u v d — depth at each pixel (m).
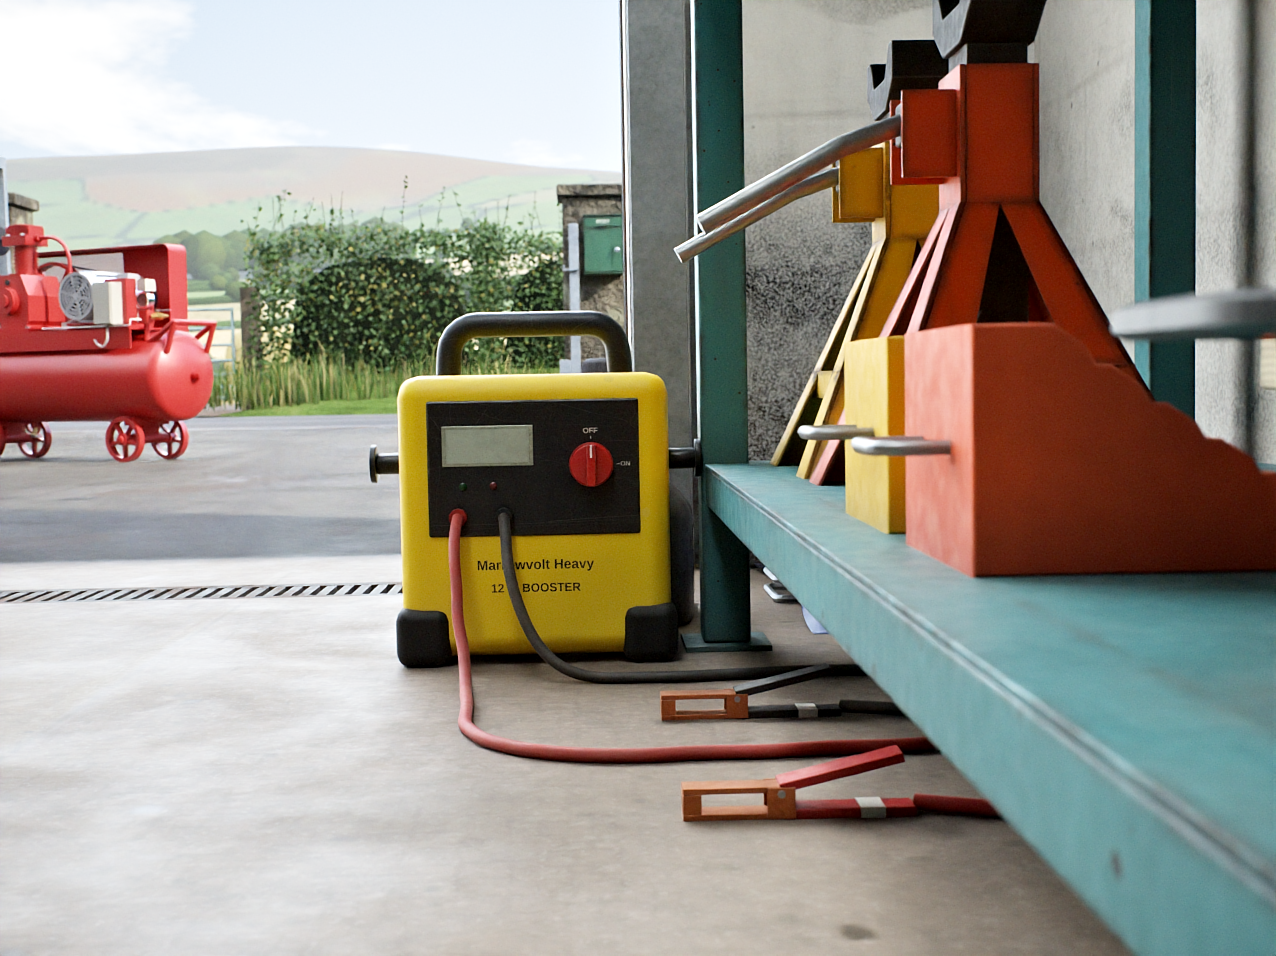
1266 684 0.455
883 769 1.165
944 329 0.750
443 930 0.839
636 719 1.351
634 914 0.859
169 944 0.825
